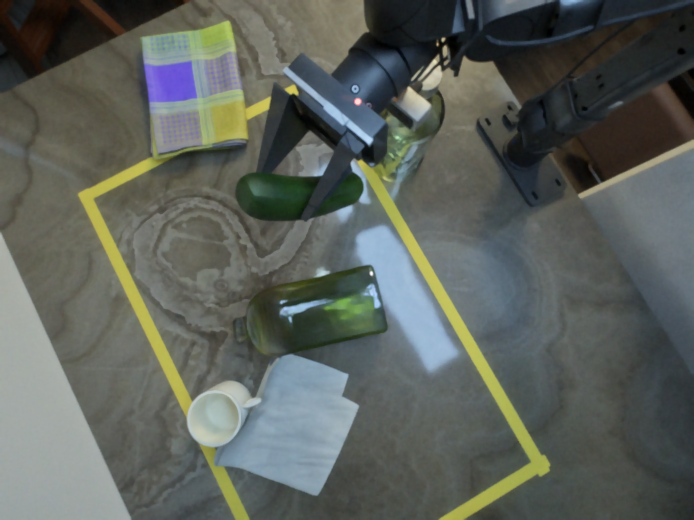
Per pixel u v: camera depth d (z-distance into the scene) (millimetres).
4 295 591
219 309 638
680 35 374
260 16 701
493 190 664
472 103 683
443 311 639
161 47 678
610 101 454
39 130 674
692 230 581
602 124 1340
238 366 628
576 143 1595
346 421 611
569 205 662
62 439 556
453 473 609
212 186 663
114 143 672
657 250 657
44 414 549
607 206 709
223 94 667
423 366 629
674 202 584
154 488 605
